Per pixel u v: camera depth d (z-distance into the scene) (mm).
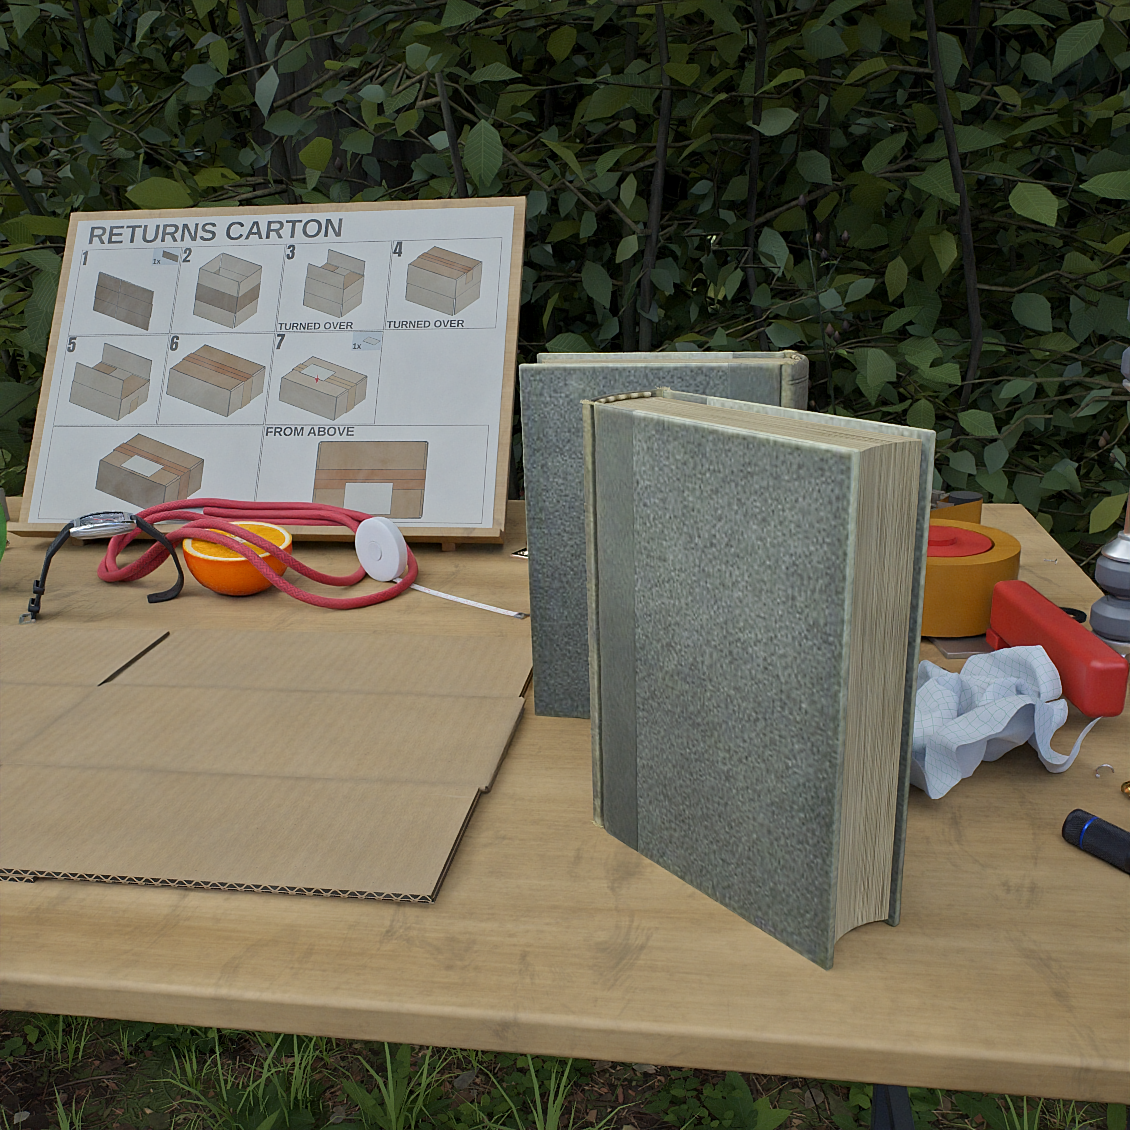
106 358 1005
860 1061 379
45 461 989
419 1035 405
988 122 1699
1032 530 936
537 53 1966
